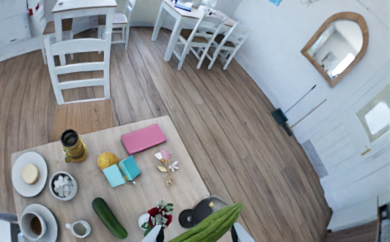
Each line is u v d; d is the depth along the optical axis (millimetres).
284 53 2150
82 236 295
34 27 1196
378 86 1007
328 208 1737
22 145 898
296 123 2143
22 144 902
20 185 307
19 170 329
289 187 1694
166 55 2090
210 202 374
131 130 596
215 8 2430
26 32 1122
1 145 776
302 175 1899
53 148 436
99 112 899
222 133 1777
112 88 1589
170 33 2744
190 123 1703
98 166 476
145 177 518
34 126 1034
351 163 1504
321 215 1610
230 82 2434
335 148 1737
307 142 2157
